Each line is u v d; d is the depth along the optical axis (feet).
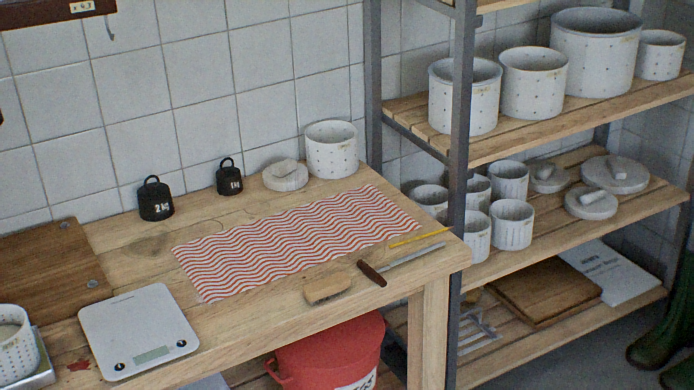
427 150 6.037
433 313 5.545
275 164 6.202
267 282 5.018
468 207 6.925
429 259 5.181
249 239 5.447
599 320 7.545
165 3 5.309
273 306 4.819
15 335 4.129
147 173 5.817
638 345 7.689
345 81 6.344
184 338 4.507
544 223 6.960
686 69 6.921
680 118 7.734
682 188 7.964
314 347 5.853
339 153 6.020
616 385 7.481
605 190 7.352
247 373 6.861
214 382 6.035
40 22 4.359
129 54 5.343
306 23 5.924
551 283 7.744
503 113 6.279
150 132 5.681
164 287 4.923
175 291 4.981
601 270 8.141
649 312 8.366
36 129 5.252
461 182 5.638
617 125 8.381
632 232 8.767
